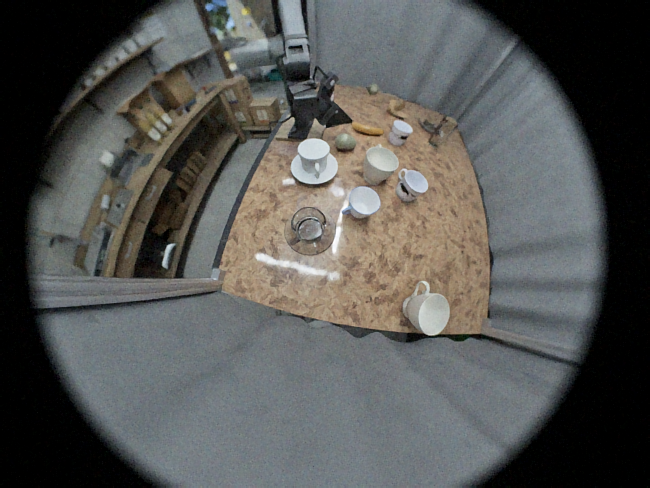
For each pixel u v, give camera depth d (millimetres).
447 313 247
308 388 125
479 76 264
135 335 88
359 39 333
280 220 385
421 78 419
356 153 441
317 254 364
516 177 261
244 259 361
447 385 130
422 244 370
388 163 369
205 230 1346
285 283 348
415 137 476
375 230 379
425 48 275
